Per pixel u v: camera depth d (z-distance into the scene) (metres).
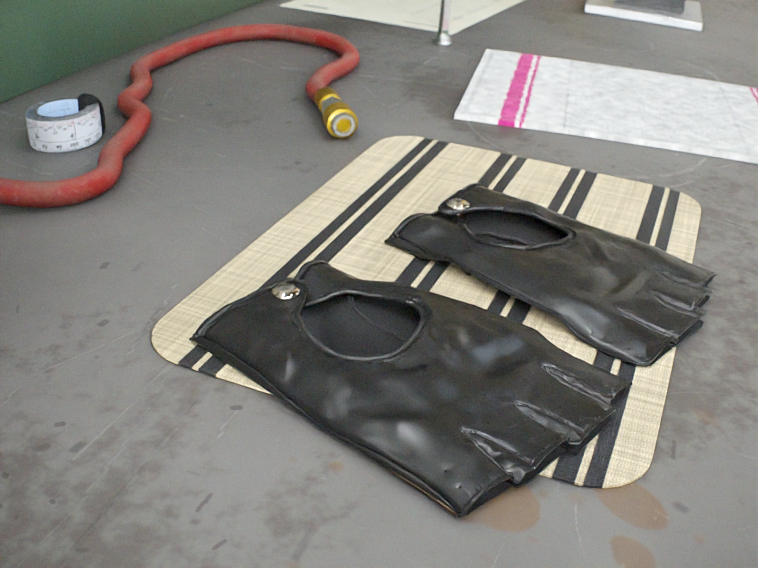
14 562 0.294
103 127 0.659
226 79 0.796
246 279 0.476
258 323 0.414
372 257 0.505
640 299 0.456
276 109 0.728
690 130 0.732
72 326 0.429
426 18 1.053
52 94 0.744
